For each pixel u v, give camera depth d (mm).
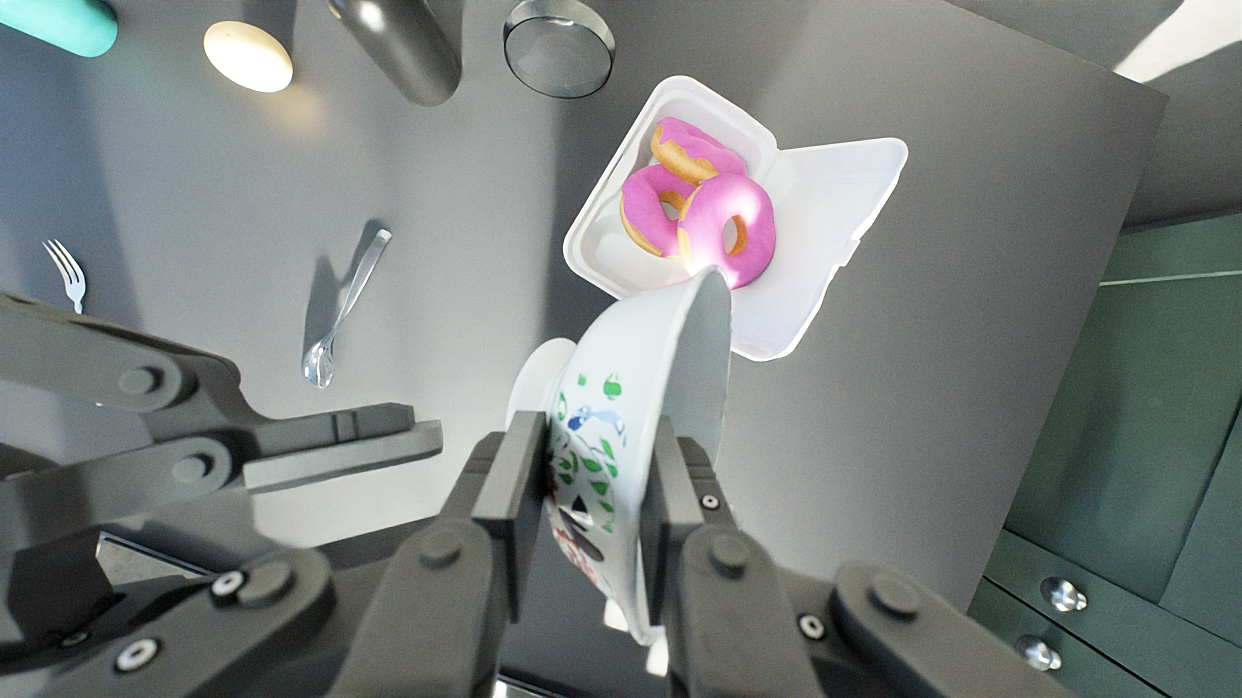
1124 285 512
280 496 466
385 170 452
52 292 455
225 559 468
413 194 453
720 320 141
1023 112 453
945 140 454
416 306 458
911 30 449
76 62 444
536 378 118
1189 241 458
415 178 452
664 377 73
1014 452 469
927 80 451
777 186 414
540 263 457
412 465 465
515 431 83
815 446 467
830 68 450
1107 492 459
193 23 444
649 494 73
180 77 446
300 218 453
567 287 458
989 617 523
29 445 462
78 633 75
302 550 52
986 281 461
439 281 457
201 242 453
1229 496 367
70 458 462
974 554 474
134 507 74
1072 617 444
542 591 472
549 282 458
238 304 457
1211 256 435
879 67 450
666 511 63
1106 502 457
